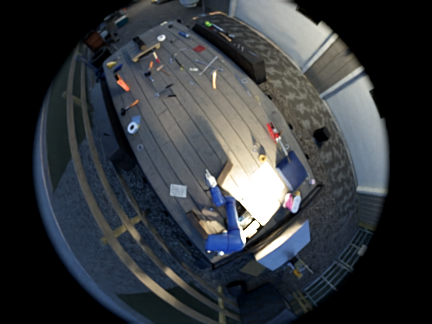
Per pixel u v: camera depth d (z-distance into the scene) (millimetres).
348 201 2075
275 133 1534
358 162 1897
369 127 1206
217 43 1591
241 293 1724
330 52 1095
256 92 1603
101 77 2114
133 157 1594
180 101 1597
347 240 2015
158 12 2361
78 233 2042
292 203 1338
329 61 1281
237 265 2041
